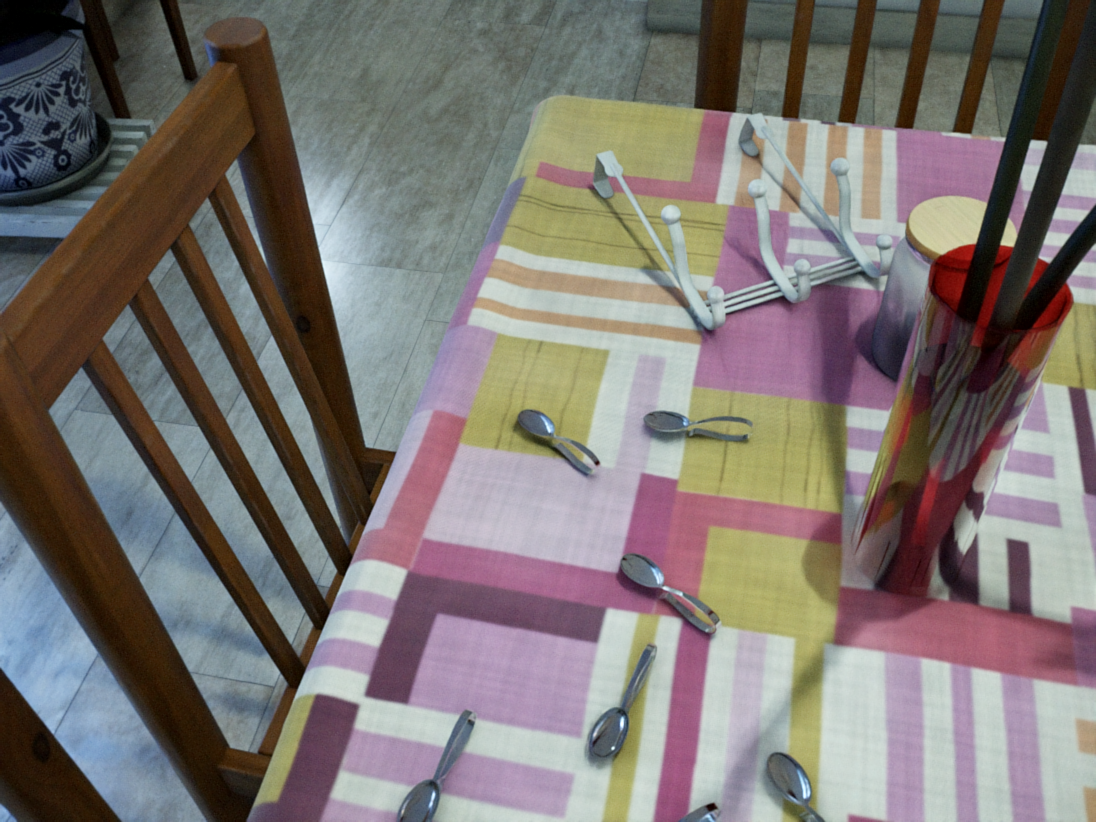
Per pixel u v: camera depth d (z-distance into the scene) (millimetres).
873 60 2899
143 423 910
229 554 1044
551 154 1295
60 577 862
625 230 1204
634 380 1046
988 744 787
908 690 817
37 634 1765
